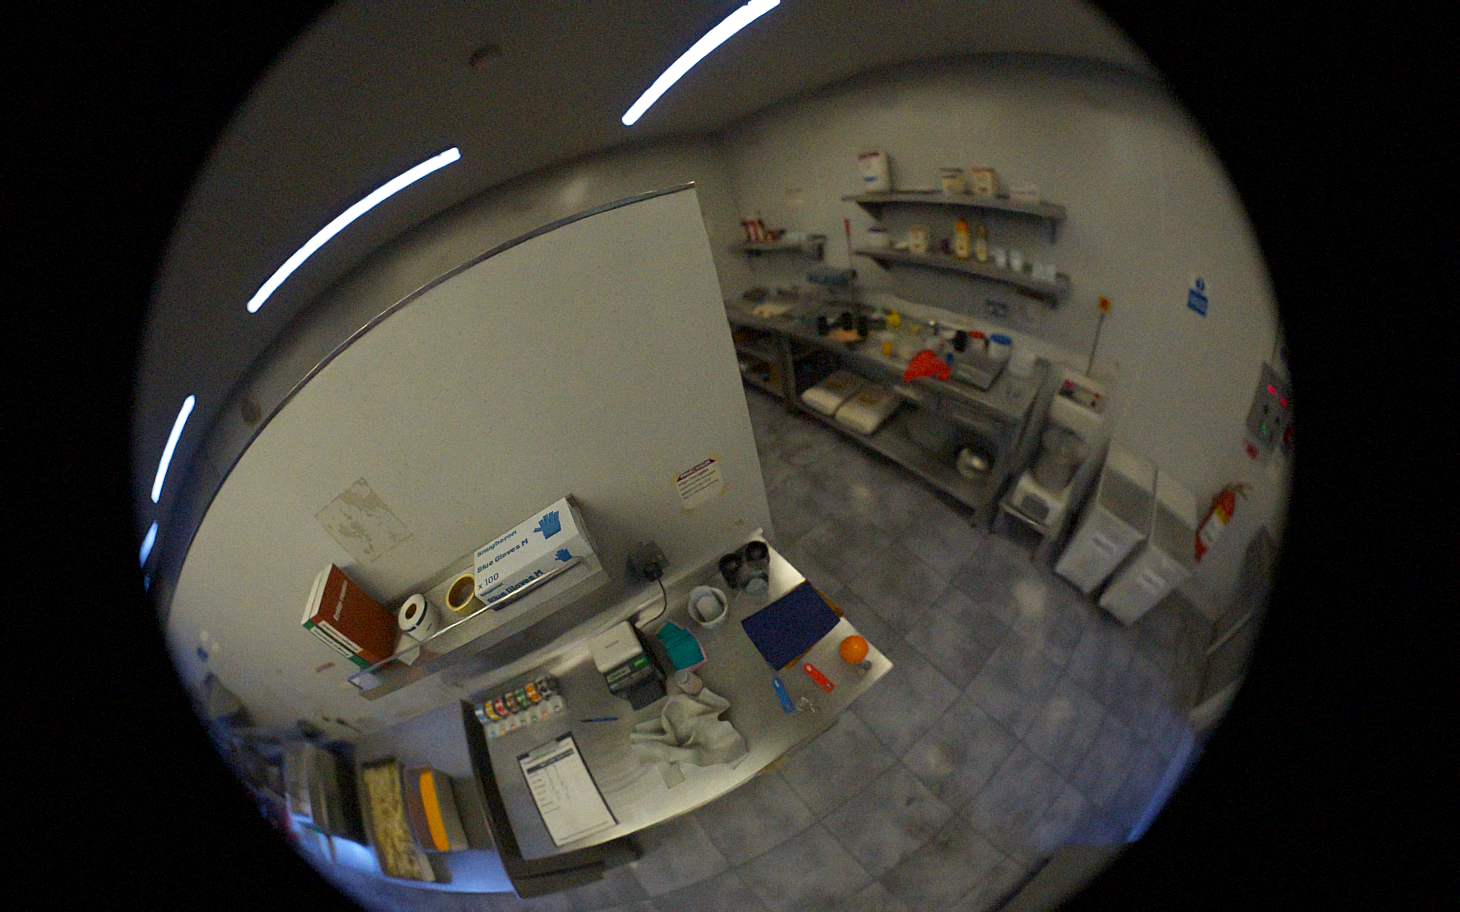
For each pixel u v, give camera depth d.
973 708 1.031
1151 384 0.805
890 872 0.531
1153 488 0.842
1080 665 0.869
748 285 3.670
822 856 0.707
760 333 3.557
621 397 0.700
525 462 0.647
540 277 0.517
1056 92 0.463
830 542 2.064
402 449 0.494
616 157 2.383
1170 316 0.563
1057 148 0.699
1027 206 0.931
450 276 0.430
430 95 0.519
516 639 0.816
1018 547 1.567
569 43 0.619
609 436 0.724
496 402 0.568
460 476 0.581
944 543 1.797
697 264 0.653
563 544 0.569
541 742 0.708
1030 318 1.414
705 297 0.695
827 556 1.992
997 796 0.619
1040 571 1.388
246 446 0.255
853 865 0.625
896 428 2.424
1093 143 0.493
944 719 1.055
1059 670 0.927
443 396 0.507
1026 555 1.505
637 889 0.646
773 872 0.686
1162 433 0.793
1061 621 1.111
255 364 1.197
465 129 0.914
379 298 1.872
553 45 0.595
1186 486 0.648
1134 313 0.779
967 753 0.872
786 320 2.740
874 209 1.922
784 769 1.112
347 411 0.404
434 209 1.723
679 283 0.653
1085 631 0.982
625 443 0.752
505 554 0.574
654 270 0.616
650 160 2.535
